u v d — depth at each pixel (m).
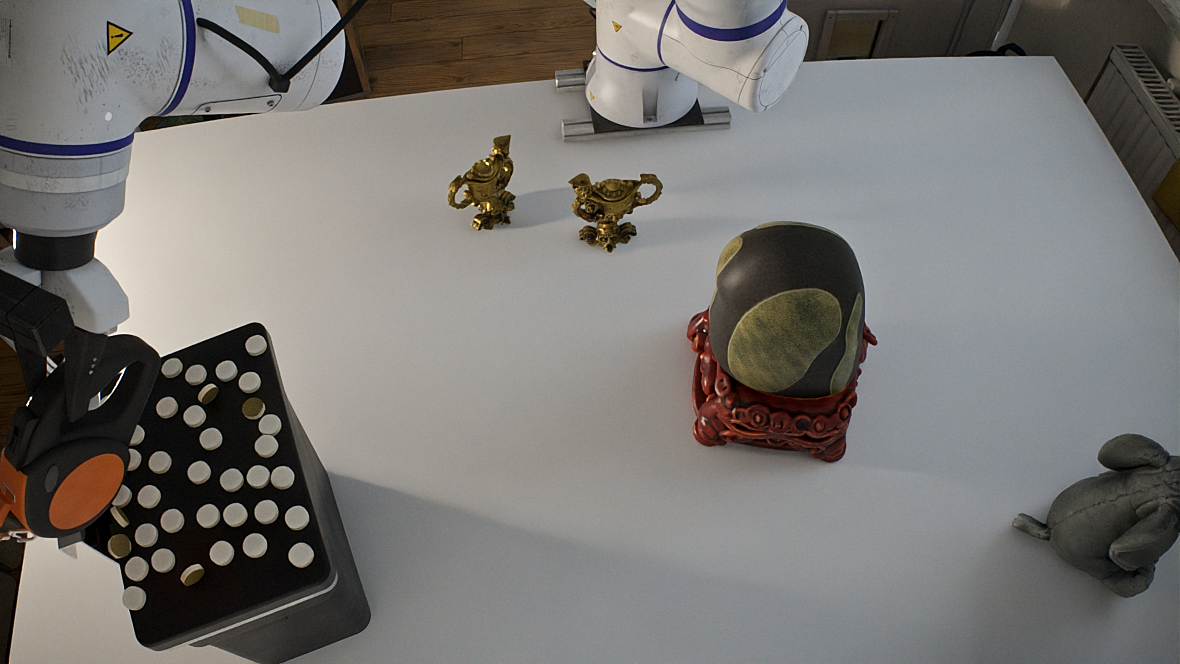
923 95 1.468
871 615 0.968
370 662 0.948
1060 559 0.994
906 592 0.982
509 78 2.548
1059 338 1.177
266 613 0.718
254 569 0.705
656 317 1.209
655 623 0.972
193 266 1.278
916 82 1.488
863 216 1.309
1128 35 1.673
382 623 0.975
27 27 0.393
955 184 1.346
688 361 1.168
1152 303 1.210
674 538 1.030
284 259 1.280
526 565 1.014
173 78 0.474
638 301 1.225
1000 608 0.964
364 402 1.141
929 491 1.054
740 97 1.159
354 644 0.960
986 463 1.072
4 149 0.423
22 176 0.431
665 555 1.018
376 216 1.324
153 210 1.347
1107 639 0.932
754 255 0.866
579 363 1.170
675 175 1.360
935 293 1.225
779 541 1.024
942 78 1.496
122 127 0.464
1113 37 1.730
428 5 2.773
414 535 1.036
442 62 2.599
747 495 1.059
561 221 1.310
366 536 1.035
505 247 1.284
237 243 1.301
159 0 0.451
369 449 1.102
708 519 1.042
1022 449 1.081
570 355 1.177
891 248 1.273
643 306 1.220
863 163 1.372
